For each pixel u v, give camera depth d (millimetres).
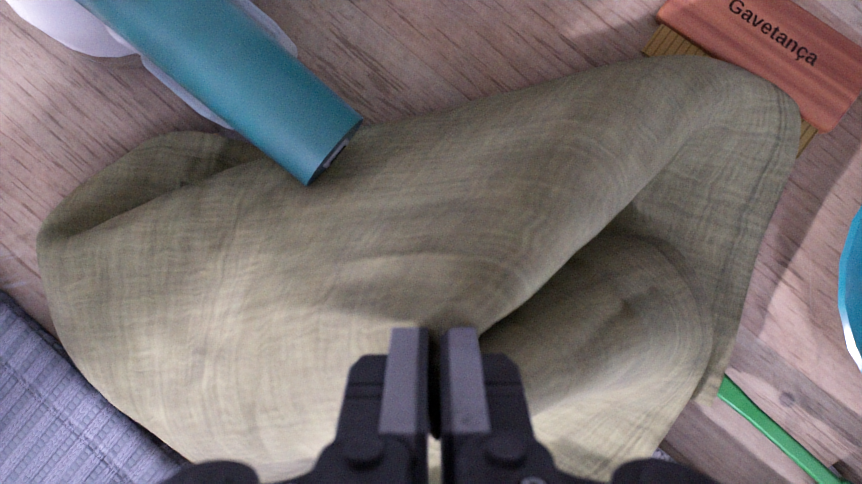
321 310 171
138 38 213
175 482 89
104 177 263
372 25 281
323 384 166
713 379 252
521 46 276
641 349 197
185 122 285
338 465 91
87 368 245
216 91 208
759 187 263
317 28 282
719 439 264
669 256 242
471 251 155
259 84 205
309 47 282
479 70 277
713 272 262
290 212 223
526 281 152
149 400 231
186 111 285
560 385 161
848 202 264
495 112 230
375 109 279
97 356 241
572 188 177
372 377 123
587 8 274
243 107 207
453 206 178
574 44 274
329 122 208
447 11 278
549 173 180
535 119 211
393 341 127
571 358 167
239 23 210
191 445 223
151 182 263
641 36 272
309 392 171
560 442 249
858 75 258
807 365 263
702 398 254
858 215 239
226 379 199
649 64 228
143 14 208
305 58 282
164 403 226
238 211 234
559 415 240
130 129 287
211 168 269
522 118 216
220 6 211
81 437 274
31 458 275
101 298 238
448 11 278
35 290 288
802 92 259
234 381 196
